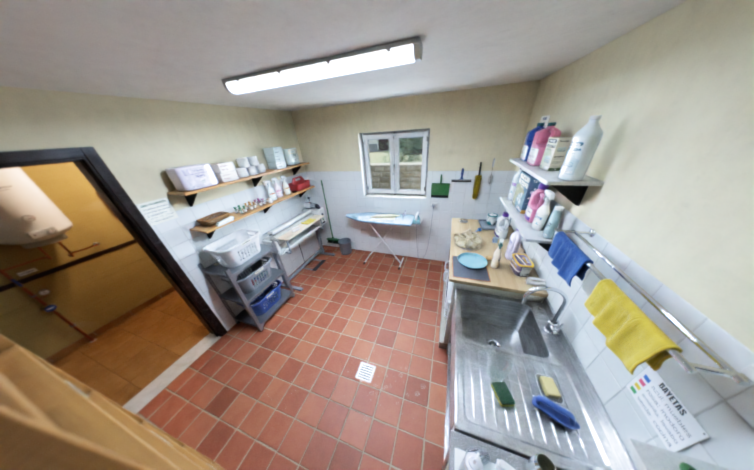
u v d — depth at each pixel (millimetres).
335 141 2972
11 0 501
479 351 1162
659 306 620
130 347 2313
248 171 2297
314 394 1774
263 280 2476
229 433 1573
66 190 2174
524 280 1515
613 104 1009
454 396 986
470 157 2507
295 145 3128
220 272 2026
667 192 714
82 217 2289
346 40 847
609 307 686
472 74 1573
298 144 3184
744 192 528
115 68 961
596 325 725
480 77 1694
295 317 2545
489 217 2322
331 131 2916
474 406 935
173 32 693
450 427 1038
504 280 1529
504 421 883
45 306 2087
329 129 2911
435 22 753
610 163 984
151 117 1621
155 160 1672
